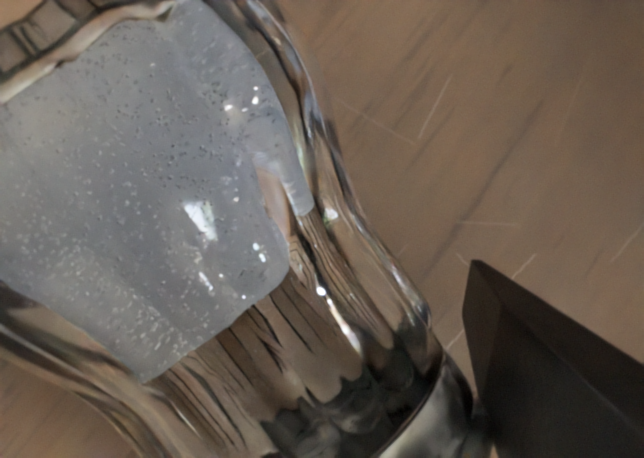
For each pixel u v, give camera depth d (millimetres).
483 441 114
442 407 110
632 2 154
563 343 104
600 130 152
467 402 115
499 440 117
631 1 154
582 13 153
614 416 90
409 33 151
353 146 149
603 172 151
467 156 150
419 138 150
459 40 152
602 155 152
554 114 152
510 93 151
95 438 143
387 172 149
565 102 152
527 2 153
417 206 149
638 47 154
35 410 142
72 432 143
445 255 149
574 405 98
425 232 149
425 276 148
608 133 152
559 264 150
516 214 150
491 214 150
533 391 107
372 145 149
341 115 149
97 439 143
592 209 151
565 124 152
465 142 150
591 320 149
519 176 150
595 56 153
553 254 150
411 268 148
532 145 151
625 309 150
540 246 150
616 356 101
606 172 151
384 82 150
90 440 143
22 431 142
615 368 98
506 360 114
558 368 101
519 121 151
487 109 151
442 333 147
